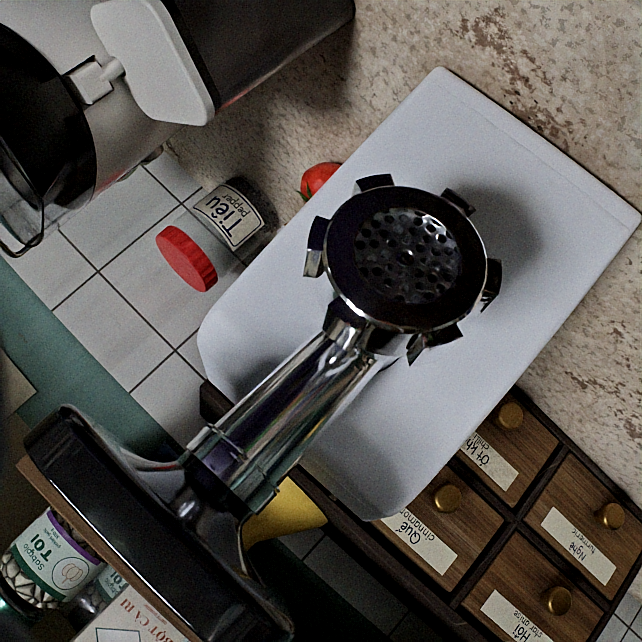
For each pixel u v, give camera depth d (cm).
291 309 32.4
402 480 30.2
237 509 24.4
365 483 31.2
